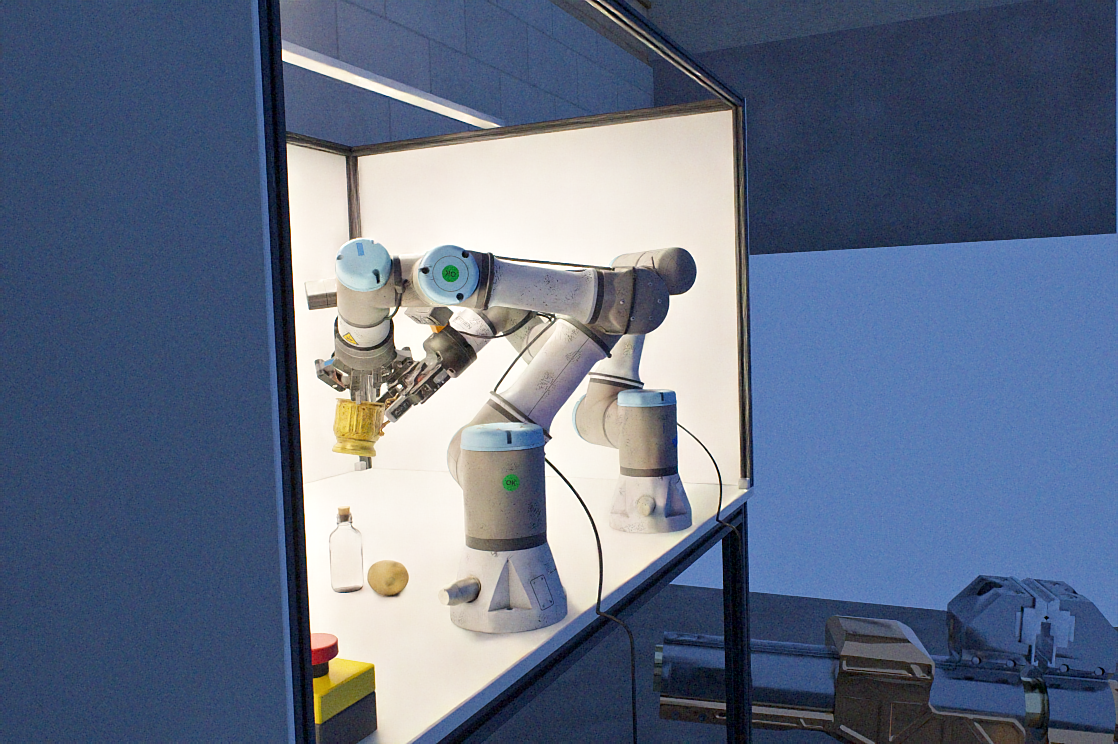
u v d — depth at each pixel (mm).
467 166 1936
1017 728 2184
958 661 2243
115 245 635
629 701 2994
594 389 1512
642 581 1188
